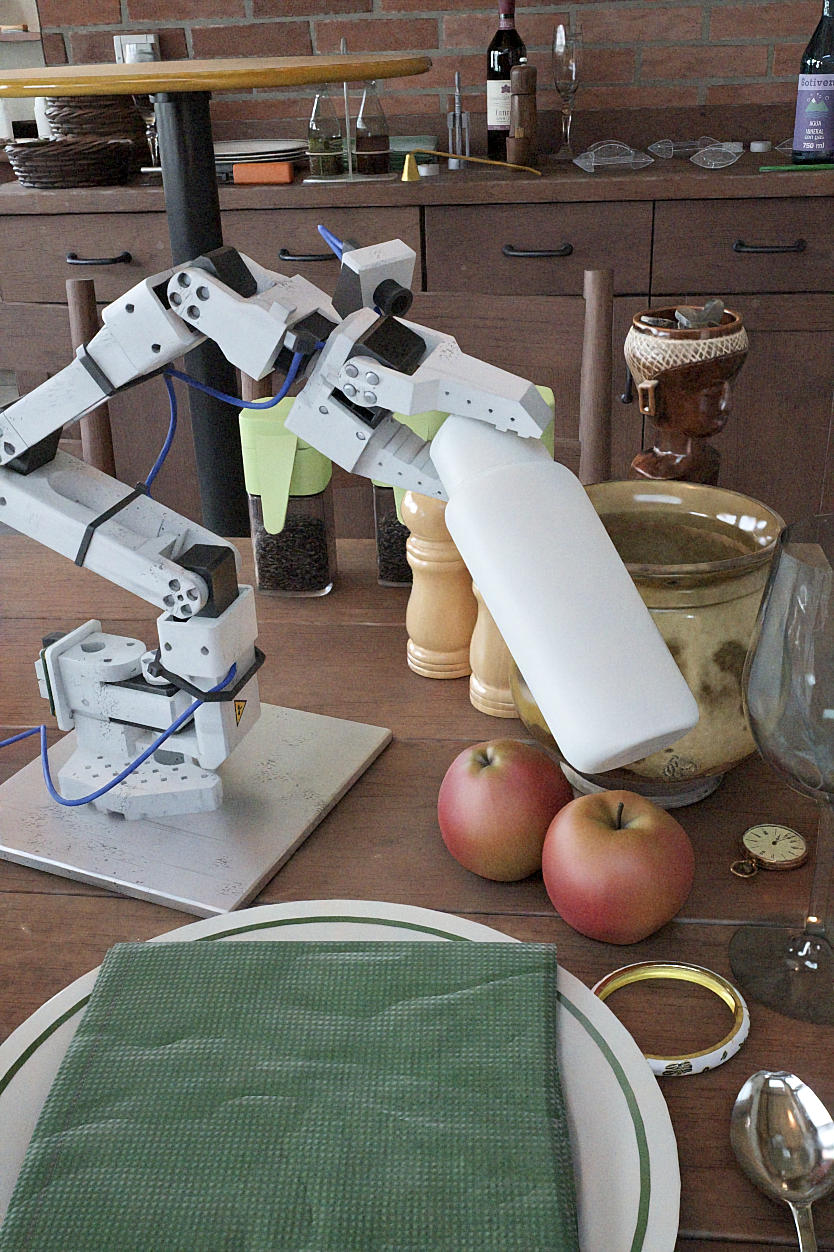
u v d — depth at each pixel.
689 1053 0.506
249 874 0.608
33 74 1.506
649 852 0.531
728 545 0.674
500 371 0.530
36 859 0.627
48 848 0.633
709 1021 0.522
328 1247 0.398
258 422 0.867
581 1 2.299
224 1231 0.404
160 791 0.650
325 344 0.539
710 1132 0.470
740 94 2.338
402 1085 0.459
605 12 2.303
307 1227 0.405
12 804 0.671
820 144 2.021
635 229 2.056
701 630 0.593
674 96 2.353
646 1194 0.420
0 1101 0.468
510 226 2.076
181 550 0.645
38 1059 0.487
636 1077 0.465
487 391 0.518
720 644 0.597
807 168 1.998
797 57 2.298
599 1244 0.406
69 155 2.120
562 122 2.370
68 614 0.914
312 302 0.561
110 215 2.144
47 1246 0.402
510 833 0.579
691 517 0.681
